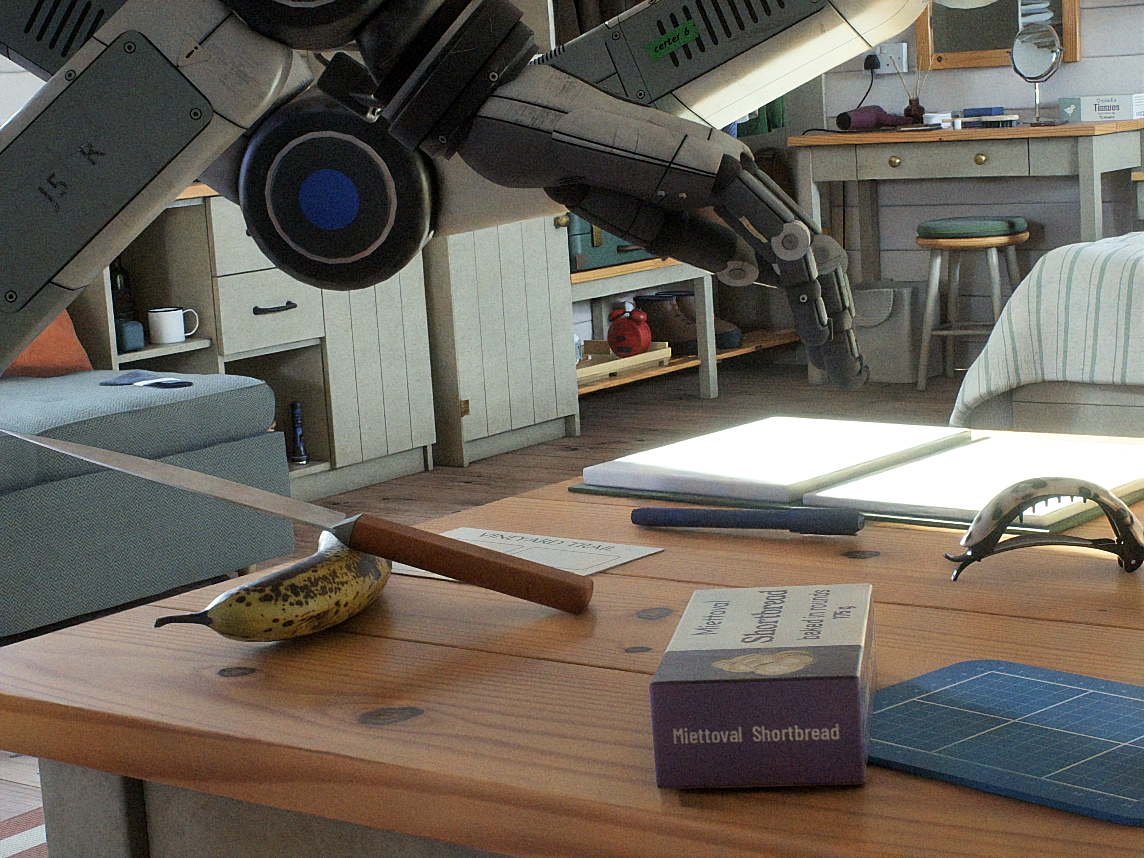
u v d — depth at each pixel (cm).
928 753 83.6
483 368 596.7
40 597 417.9
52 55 110.3
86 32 109.6
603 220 87.1
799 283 82.0
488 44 81.1
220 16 80.3
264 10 79.9
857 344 86.4
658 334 701.5
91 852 106.3
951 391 668.4
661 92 105.9
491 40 81.2
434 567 110.1
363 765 88.5
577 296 629.5
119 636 111.2
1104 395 468.1
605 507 135.7
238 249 531.2
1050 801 77.8
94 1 109.0
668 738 81.4
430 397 587.1
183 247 531.4
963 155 655.8
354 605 109.4
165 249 535.3
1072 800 77.4
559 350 621.7
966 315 707.5
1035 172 642.9
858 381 86.5
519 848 84.1
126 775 97.5
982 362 475.7
